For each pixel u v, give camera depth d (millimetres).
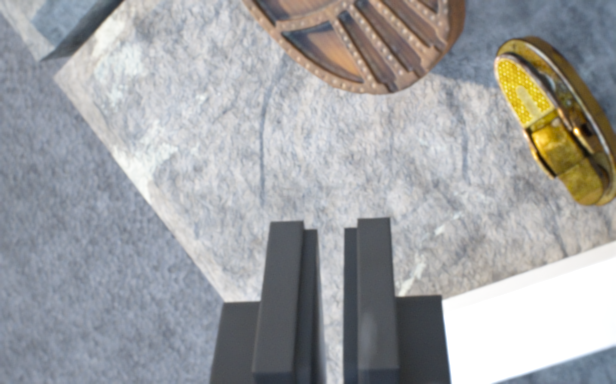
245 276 407
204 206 409
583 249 357
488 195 366
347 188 385
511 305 342
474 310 347
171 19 399
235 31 390
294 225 168
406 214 379
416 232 378
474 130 364
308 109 385
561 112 311
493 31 355
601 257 336
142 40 406
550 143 312
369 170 381
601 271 329
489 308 345
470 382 352
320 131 385
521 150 359
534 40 338
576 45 345
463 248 373
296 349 142
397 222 380
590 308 332
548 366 369
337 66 343
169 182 413
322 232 392
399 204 379
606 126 336
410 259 381
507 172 362
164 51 403
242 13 388
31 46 435
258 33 387
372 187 382
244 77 393
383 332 142
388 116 374
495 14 353
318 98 383
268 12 348
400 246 382
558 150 311
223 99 398
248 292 408
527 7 349
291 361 138
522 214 363
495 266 370
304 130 388
